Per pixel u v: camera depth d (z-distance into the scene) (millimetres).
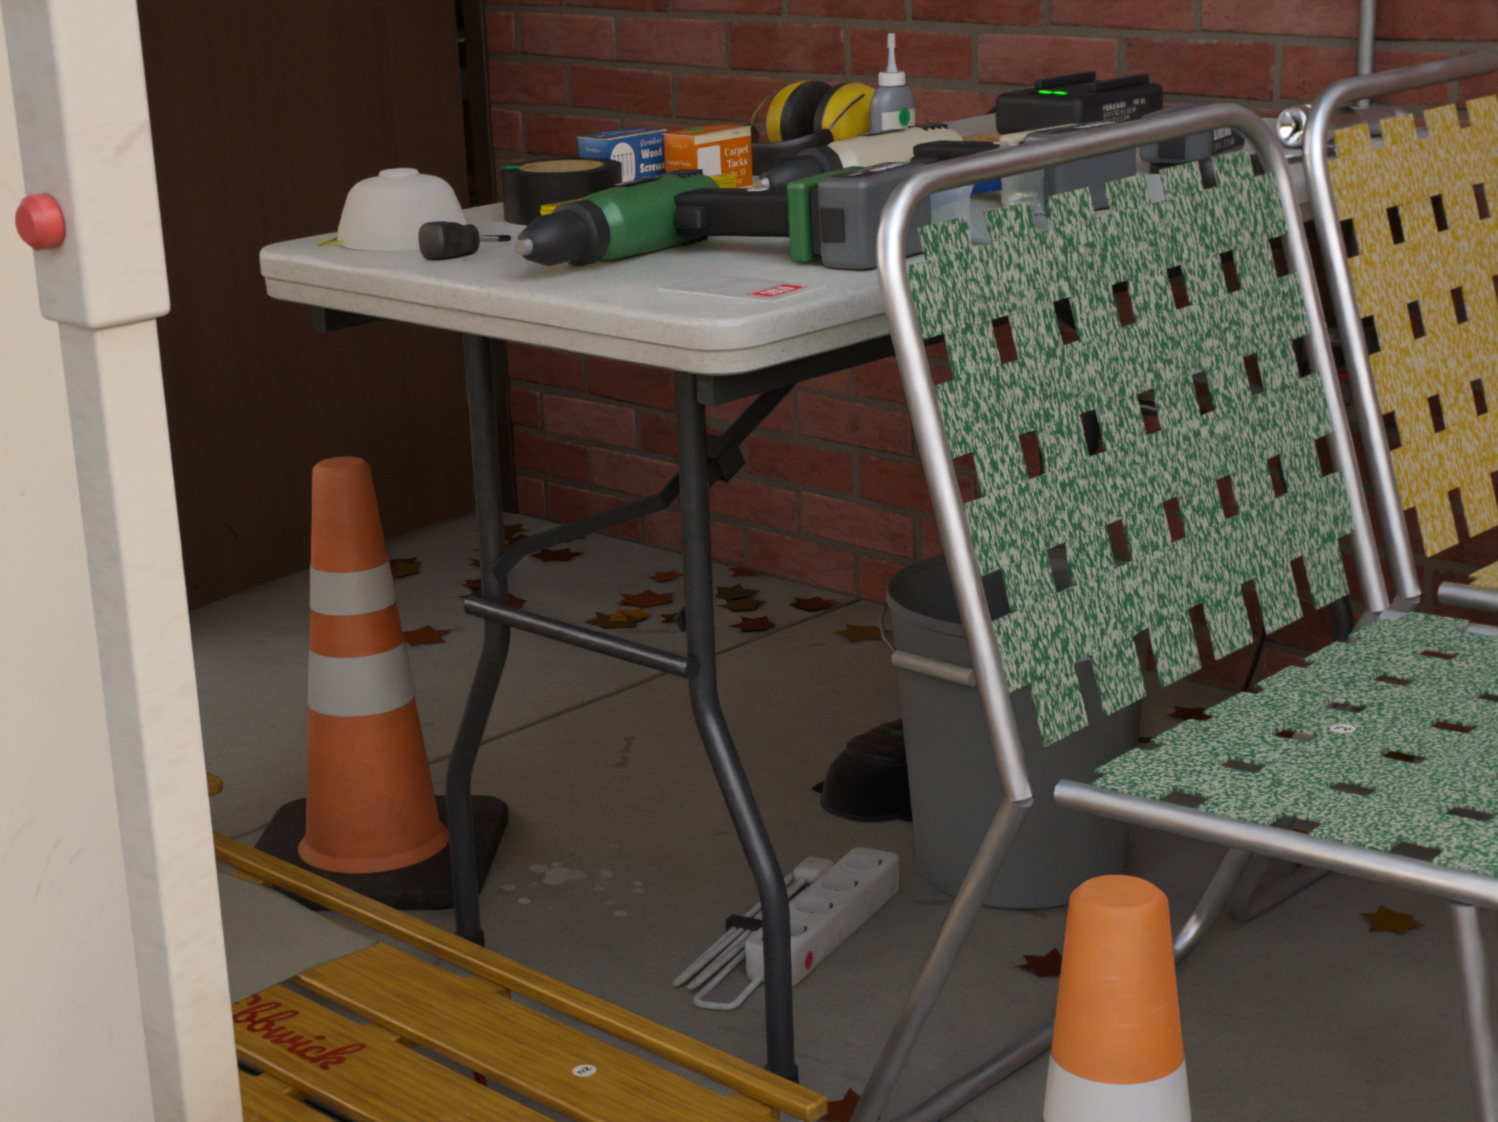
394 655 2605
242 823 2818
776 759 2948
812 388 3498
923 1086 2184
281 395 3637
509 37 3759
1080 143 1914
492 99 3823
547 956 2460
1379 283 2223
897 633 2514
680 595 3581
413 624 3495
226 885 2299
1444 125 2327
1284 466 2088
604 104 3650
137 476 815
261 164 3538
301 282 2157
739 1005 2336
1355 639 2183
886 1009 2326
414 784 2639
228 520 3589
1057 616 1845
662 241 2091
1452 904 1589
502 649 2293
